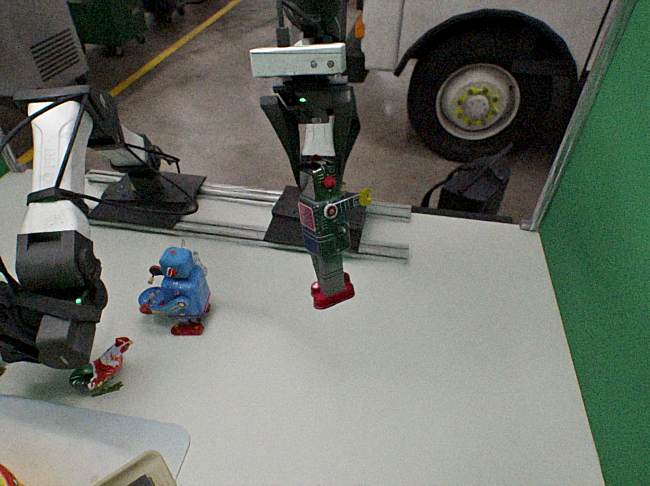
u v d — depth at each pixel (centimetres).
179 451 64.2
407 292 87.4
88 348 57.5
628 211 64.6
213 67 375.7
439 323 81.9
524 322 82.2
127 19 382.0
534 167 265.6
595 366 68.4
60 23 308.3
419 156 273.8
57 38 307.8
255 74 44.8
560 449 65.2
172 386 72.2
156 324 81.3
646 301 57.6
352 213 98.1
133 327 80.8
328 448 65.1
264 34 438.5
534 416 68.9
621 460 58.7
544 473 62.8
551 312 84.0
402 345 78.3
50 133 58.5
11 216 103.8
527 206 237.6
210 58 390.7
